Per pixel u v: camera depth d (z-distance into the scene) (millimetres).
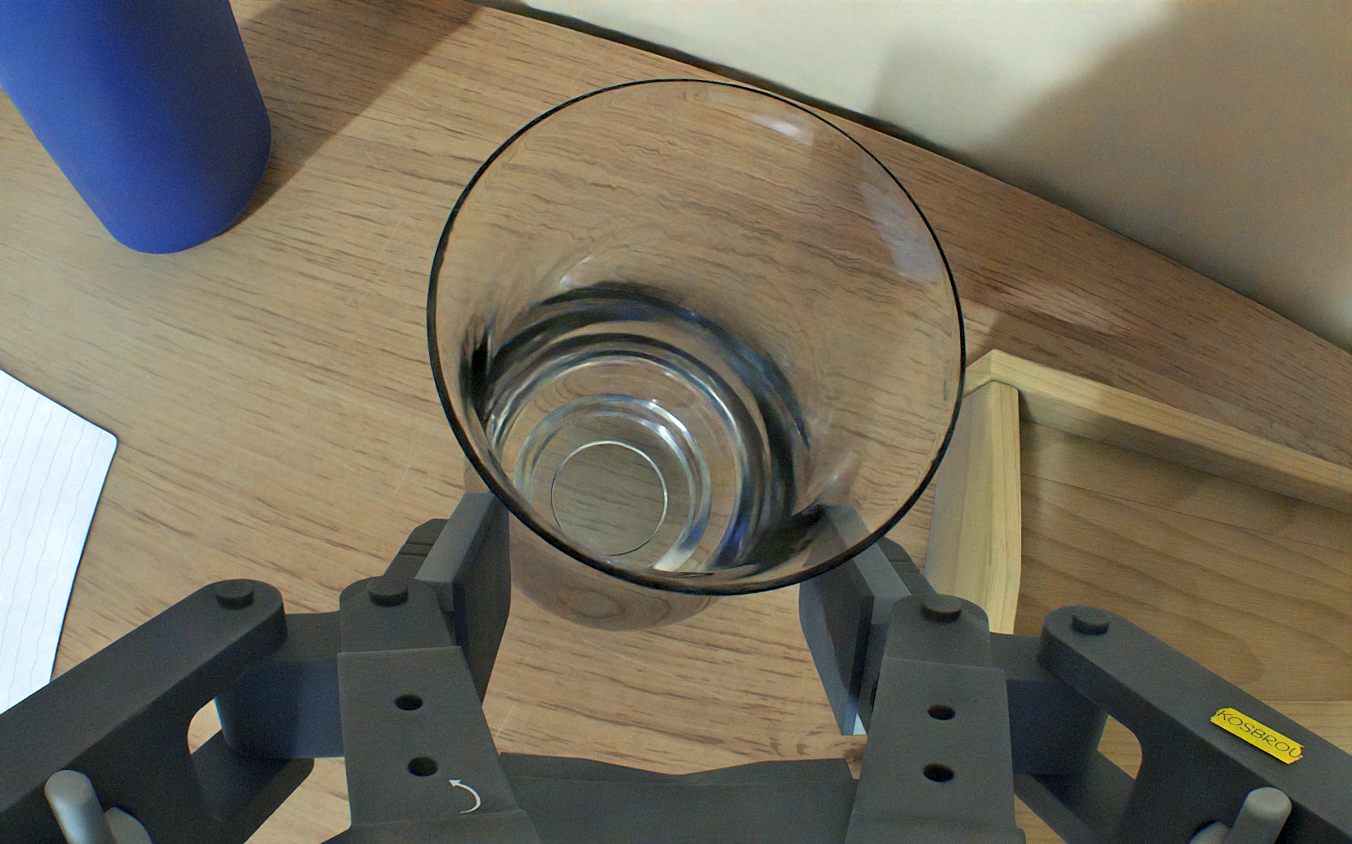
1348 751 260
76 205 228
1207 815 61
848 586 108
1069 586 257
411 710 59
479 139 273
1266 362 327
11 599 178
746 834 56
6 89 138
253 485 217
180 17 159
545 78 287
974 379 260
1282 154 275
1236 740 63
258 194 247
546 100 284
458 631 97
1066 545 262
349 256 248
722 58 324
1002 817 50
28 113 146
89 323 217
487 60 285
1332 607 282
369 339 241
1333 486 275
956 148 339
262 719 77
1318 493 285
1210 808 61
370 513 224
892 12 279
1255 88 251
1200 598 267
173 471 211
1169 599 264
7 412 197
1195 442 262
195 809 60
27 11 115
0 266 212
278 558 212
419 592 90
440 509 230
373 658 66
